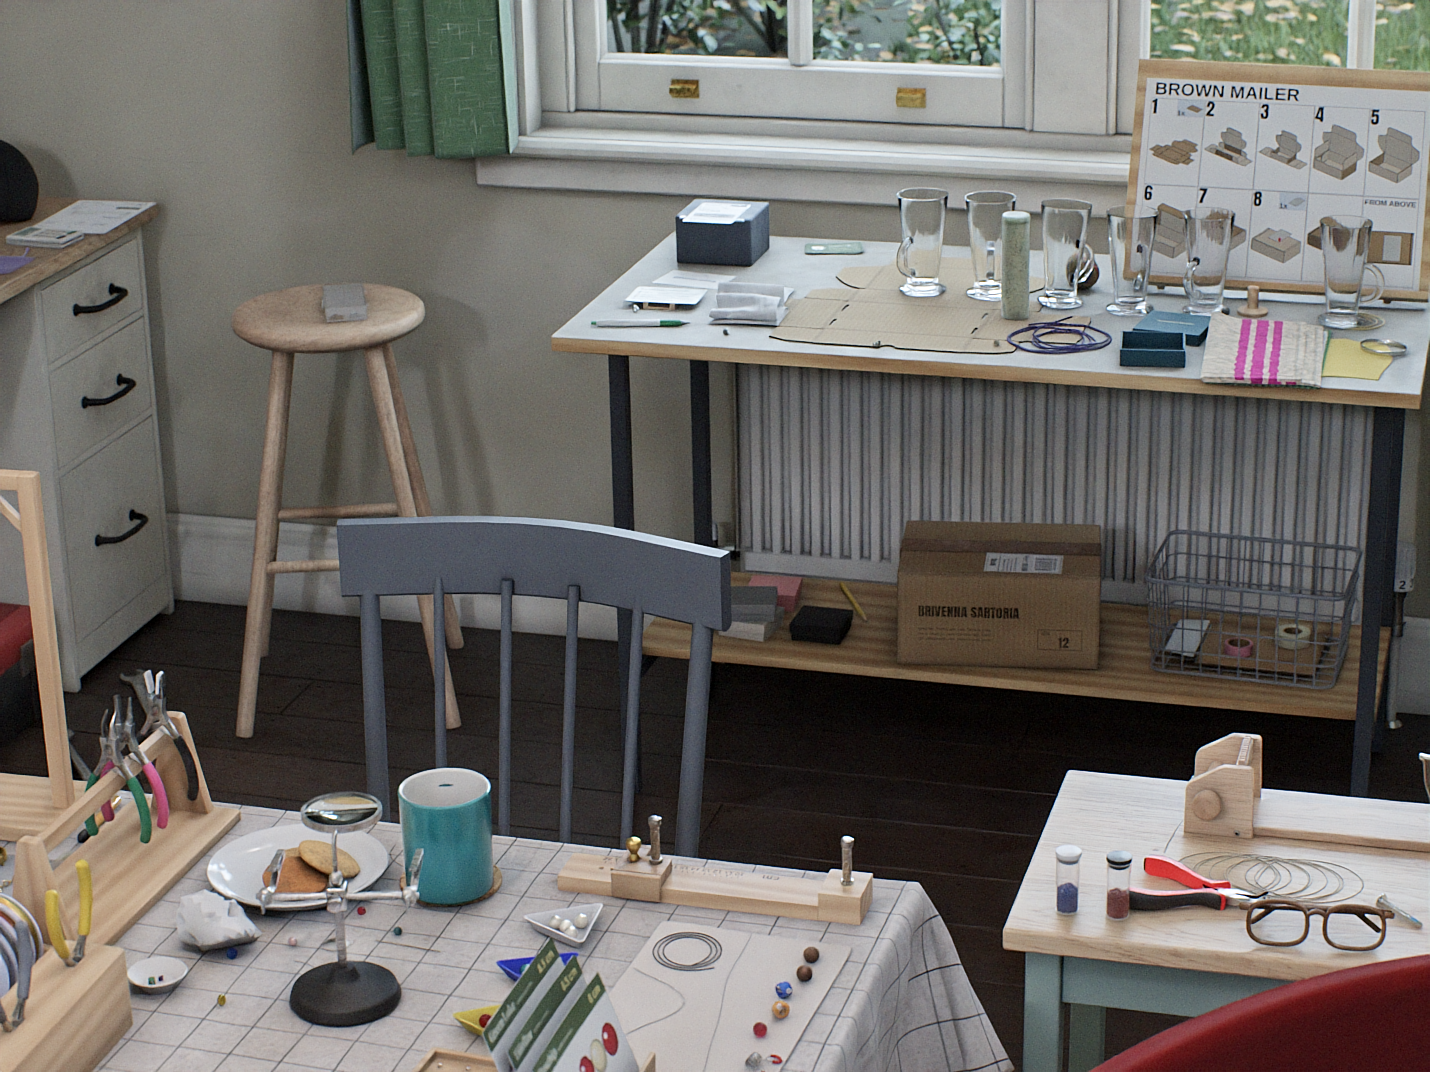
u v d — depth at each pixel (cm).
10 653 461.5
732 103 472.7
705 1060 223.5
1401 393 375.4
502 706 295.5
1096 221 453.1
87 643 485.6
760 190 465.1
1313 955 247.8
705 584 283.9
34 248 464.3
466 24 450.5
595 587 291.5
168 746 260.7
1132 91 453.6
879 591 461.0
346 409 501.5
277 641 502.8
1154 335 394.7
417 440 499.7
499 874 252.9
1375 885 259.6
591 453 491.3
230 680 487.0
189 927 240.3
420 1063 221.8
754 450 472.3
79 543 480.2
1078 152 455.8
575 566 291.6
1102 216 451.3
